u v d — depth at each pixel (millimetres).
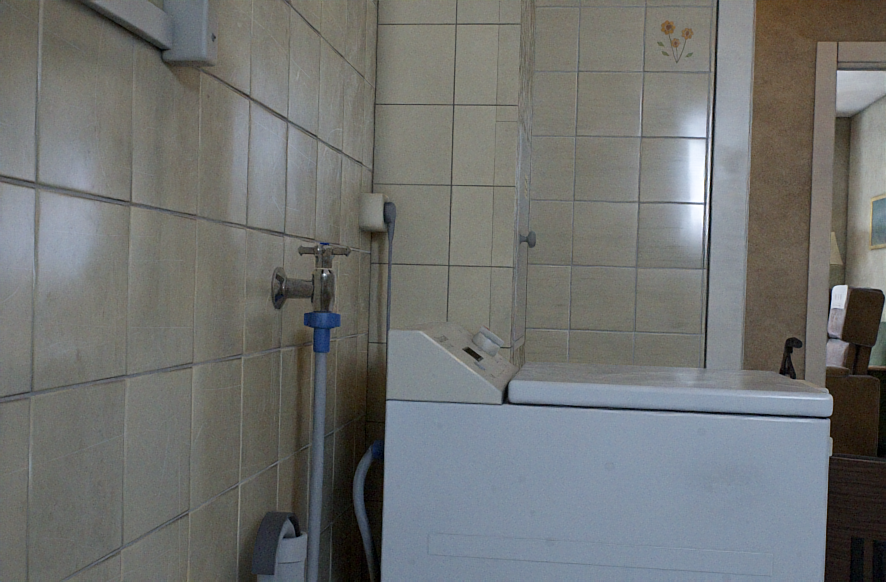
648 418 1325
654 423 1324
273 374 1303
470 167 1851
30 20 709
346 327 1703
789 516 1305
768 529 1309
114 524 865
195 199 1021
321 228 1518
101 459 837
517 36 1837
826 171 4139
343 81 1625
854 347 5596
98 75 810
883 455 6561
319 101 1483
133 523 902
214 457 1100
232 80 1116
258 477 1255
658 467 1325
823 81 4135
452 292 1859
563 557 1340
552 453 1341
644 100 2333
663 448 1324
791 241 4173
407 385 1364
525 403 1353
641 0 2330
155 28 886
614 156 2343
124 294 869
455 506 1358
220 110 1083
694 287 2325
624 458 1330
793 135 4166
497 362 1616
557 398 1341
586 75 2348
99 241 821
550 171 2362
